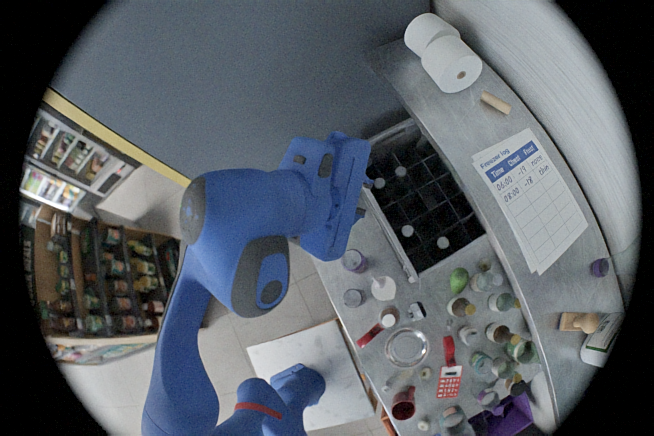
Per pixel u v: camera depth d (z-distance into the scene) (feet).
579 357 0.890
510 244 1.182
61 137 5.764
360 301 2.590
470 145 1.353
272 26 1.323
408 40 1.422
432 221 2.779
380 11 1.470
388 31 1.665
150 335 4.518
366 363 2.845
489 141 1.333
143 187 8.157
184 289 1.172
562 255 1.084
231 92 1.652
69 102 0.945
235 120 1.903
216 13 1.078
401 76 1.556
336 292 3.134
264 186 0.969
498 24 1.128
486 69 1.446
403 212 2.799
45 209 3.179
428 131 1.429
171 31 1.032
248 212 0.907
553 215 1.141
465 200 2.803
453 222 2.841
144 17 0.857
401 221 3.130
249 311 0.989
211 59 1.343
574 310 0.985
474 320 2.694
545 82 1.070
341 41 1.629
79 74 0.855
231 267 0.932
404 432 2.487
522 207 1.200
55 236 3.235
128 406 6.240
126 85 1.148
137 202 8.066
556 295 1.044
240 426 1.574
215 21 1.123
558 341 0.970
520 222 1.186
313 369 3.094
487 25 1.228
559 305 1.024
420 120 1.454
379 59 1.627
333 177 1.312
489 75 1.431
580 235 1.073
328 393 2.973
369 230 3.233
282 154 2.554
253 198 0.921
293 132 2.337
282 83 1.786
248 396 1.939
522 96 1.354
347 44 1.672
